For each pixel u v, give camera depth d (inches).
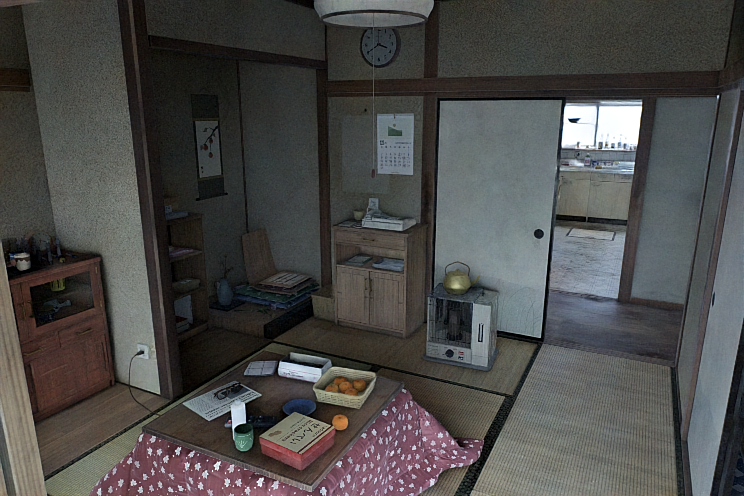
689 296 134.70
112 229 121.61
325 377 96.90
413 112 157.52
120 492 83.72
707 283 101.42
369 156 167.17
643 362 143.57
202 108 168.75
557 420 116.73
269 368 103.19
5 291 19.95
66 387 120.30
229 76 178.69
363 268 158.85
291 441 76.71
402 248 151.46
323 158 174.18
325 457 77.62
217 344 153.83
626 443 108.71
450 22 146.95
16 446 21.00
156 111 154.18
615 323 169.73
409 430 96.54
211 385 97.78
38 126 125.08
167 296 119.88
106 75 111.41
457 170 155.98
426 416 99.92
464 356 141.07
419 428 99.48
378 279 157.26
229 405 90.79
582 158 332.65
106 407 121.58
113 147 115.37
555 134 141.82
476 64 146.40
